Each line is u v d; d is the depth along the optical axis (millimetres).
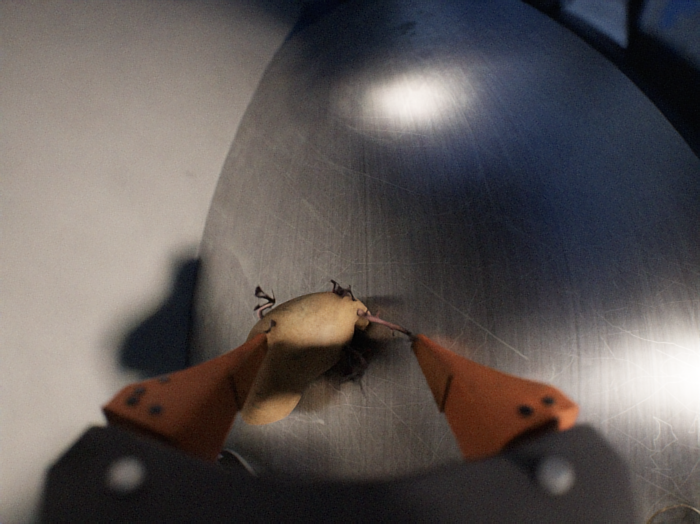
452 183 141
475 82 148
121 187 254
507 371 93
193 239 359
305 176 231
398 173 168
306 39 457
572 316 81
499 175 123
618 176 74
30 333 118
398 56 215
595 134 85
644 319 54
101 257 221
